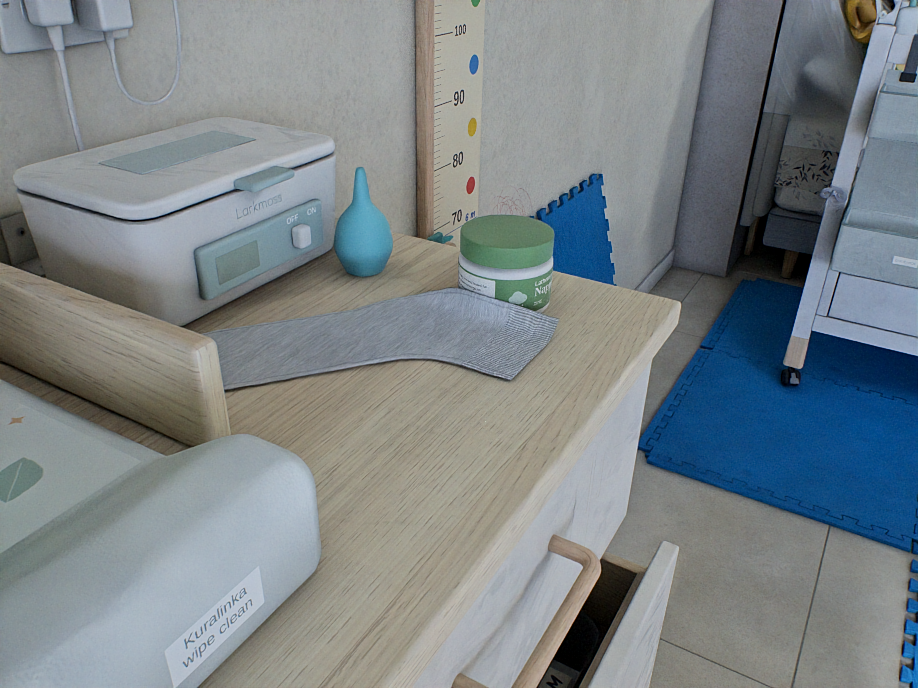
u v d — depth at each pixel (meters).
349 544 0.392
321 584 0.368
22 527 0.355
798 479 1.811
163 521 0.303
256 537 0.318
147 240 0.530
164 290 0.554
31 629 0.257
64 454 0.402
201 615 0.299
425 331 0.585
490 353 0.557
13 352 0.518
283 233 0.632
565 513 0.544
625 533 1.656
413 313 0.610
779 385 2.172
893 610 1.487
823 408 2.075
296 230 0.636
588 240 1.882
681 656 1.385
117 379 0.464
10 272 0.490
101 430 0.424
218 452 0.343
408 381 0.527
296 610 0.354
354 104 1.027
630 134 2.086
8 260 0.671
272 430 0.475
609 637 0.675
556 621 0.466
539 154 1.596
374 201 1.127
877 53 1.734
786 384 2.160
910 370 2.260
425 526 0.404
